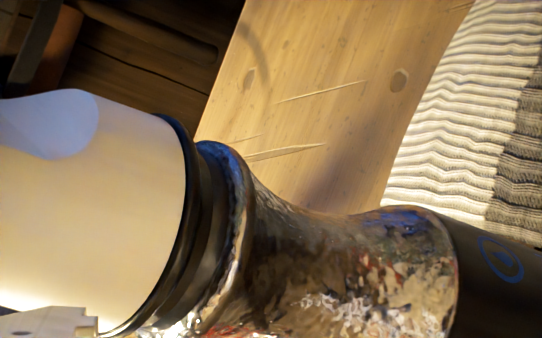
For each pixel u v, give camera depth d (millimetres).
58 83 1728
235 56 423
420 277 199
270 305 190
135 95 1779
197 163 178
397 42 363
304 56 394
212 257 180
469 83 312
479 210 296
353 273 196
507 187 292
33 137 172
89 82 1746
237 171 184
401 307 198
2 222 163
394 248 200
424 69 351
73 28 1708
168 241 174
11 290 171
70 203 167
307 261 192
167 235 174
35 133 173
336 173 369
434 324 199
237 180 183
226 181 184
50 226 166
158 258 174
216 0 1826
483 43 315
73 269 170
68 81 1733
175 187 175
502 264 208
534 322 209
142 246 173
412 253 201
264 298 188
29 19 1684
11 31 1680
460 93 314
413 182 317
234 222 181
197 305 183
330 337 198
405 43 360
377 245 200
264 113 403
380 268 198
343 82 377
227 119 418
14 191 163
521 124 294
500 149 296
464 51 321
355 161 364
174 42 1726
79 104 177
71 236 168
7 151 162
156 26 1712
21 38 1687
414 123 326
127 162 172
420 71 352
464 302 200
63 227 167
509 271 209
